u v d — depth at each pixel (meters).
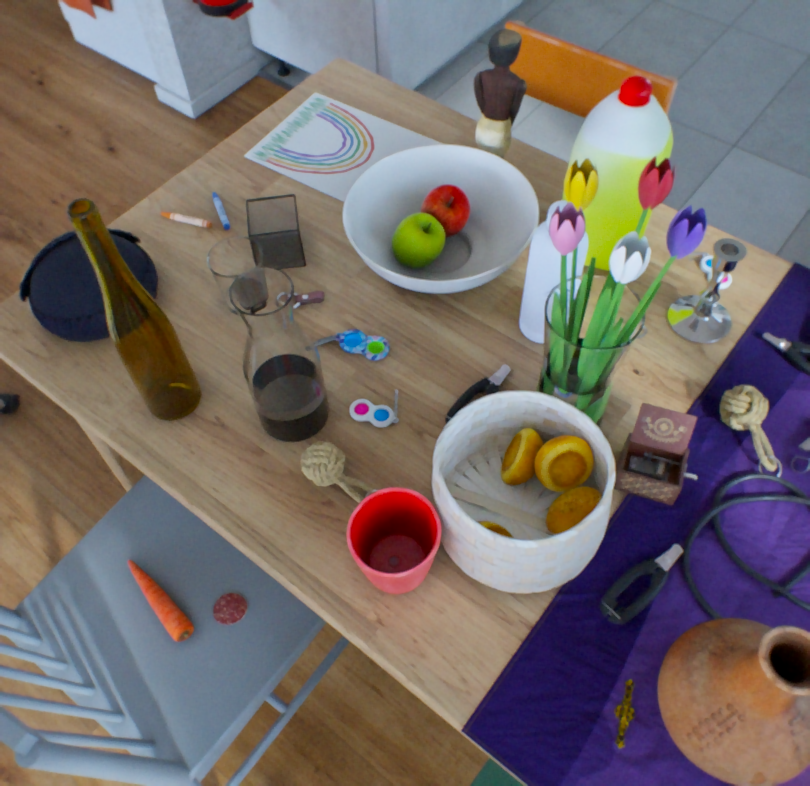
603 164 1.038
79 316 1.120
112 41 2.763
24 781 1.525
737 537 0.955
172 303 1.200
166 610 1.196
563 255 0.783
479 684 0.873
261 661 1.180
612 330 0.824
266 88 2.714
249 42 2.672
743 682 0.711
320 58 2.505
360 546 0.916
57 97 2.733
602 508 0.829
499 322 1.155
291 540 0.976
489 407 0.941
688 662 0.770
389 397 1.089
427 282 1.078
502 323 1.154
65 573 1.271
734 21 2.831
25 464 1.920
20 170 2.526
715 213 2.299
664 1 2.915
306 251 1.251
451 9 2.428
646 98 0.987
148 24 2.449
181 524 1.310
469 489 1.003
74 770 0.814
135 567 1.251
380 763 1.519
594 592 0.923
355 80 1.490
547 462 0.923
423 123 1.413
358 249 1.115
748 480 0.996
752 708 0.715
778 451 1.017
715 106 2.567
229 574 1.258
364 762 1.522
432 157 1.242
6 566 1.775
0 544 1.805
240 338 1.158
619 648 0.887
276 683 1.226
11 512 1.850
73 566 1.277
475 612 0.917
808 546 0.945
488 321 1.157
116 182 2.476
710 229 1.241
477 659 0.887
